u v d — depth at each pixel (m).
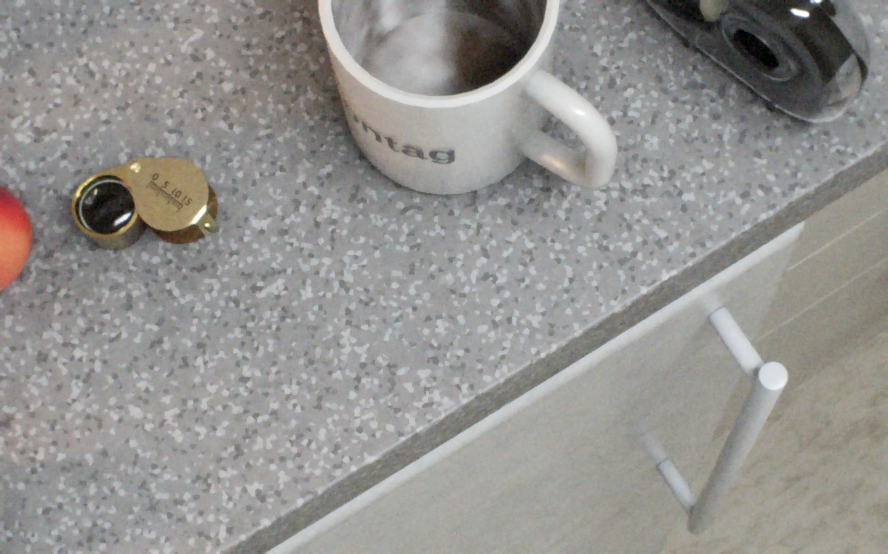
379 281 0.737
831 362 1.477
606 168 0.687
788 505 1.614
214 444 0.721
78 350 0.733
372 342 0.731
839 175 0.746
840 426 1.632
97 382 0.729
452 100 0.654
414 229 0.743
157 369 0.730
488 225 0.742
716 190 0.743
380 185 0.748
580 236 0.740
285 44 0.766
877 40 0.759
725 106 0.753
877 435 1.629
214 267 0.741
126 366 0.731
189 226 0.744
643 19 0.764
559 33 0.763
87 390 0.729
